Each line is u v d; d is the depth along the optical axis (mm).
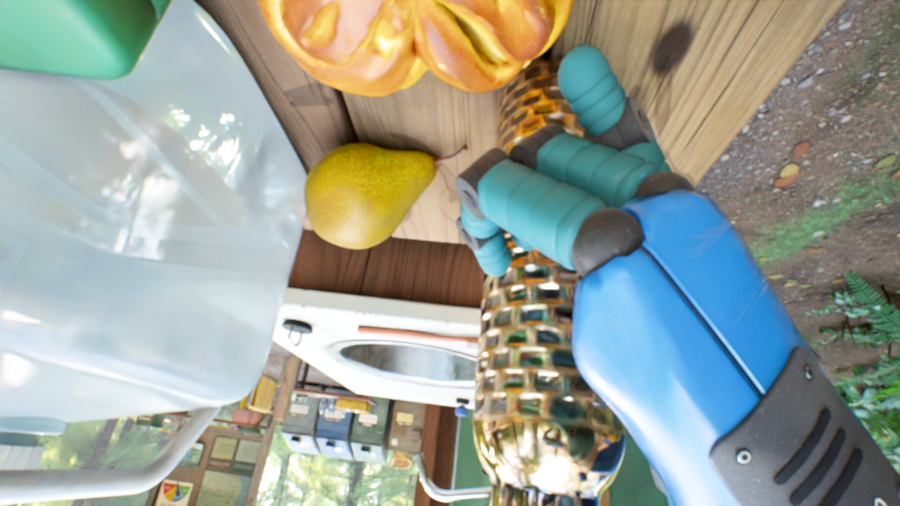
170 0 177
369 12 170
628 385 90
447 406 2755
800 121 1235
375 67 193
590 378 97
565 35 222
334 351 739
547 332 173
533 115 221
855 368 3095
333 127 309
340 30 179
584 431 157
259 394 3620
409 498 20998
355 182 279
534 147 128
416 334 544
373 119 297
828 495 84
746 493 85
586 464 156
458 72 194
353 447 7610
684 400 85
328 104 289
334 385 8000
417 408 7638
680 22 208
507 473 165
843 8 948
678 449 89
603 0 203
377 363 879
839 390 3751
